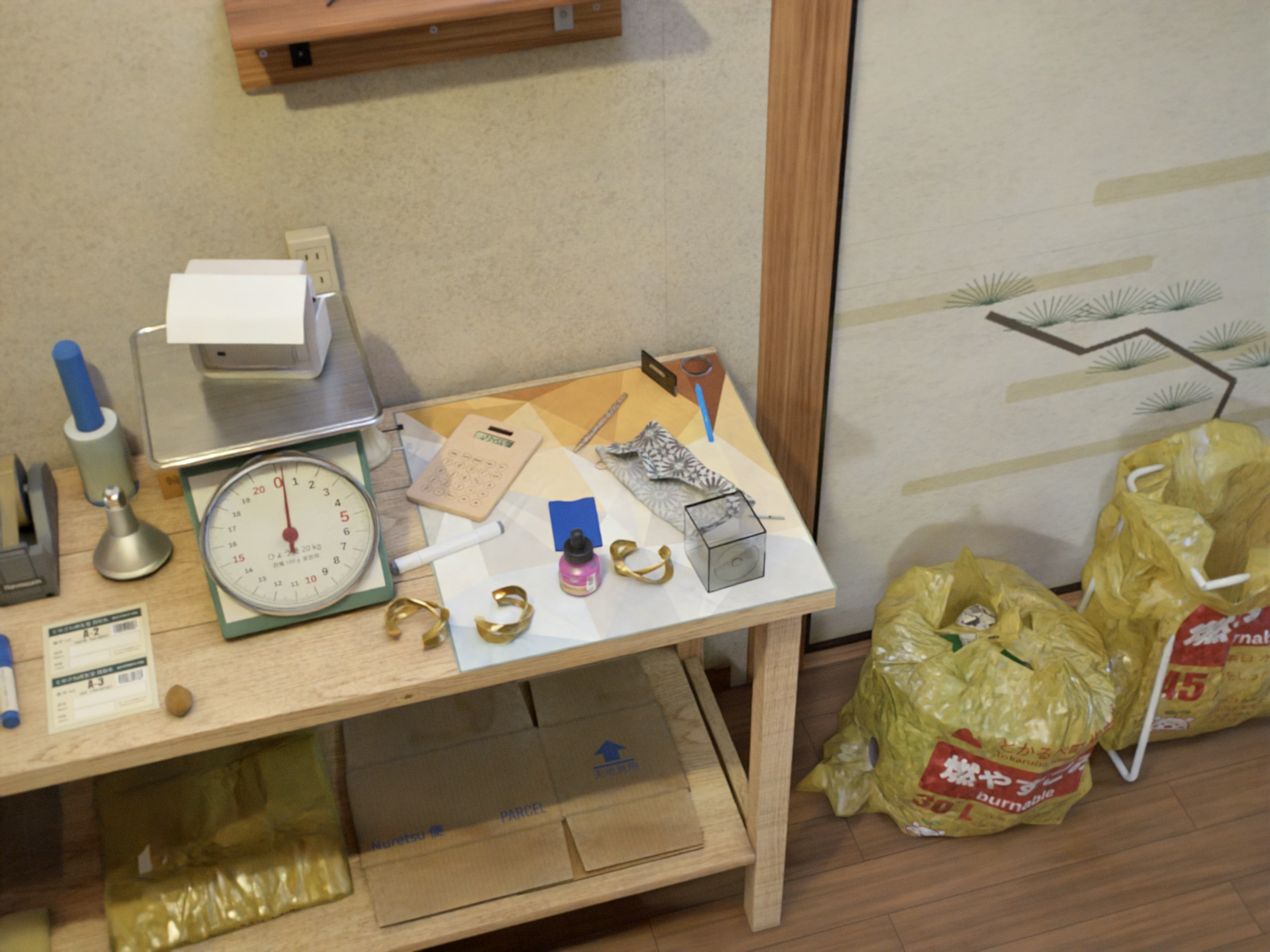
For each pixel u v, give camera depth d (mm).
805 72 2033
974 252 2362
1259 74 2295
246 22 1657
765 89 2032
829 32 2004
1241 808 2627
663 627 1883
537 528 2005
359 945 2214
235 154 1882
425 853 2311
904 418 2551
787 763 2191
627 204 2087
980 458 2666
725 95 2021
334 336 1847
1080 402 2646
